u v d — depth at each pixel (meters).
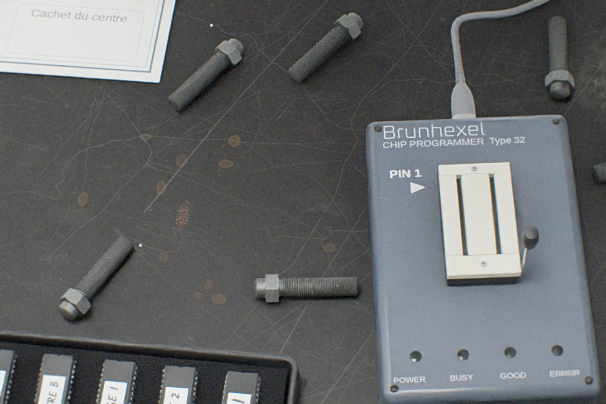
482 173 0.697
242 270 0.721
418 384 0.660
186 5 0.799
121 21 0.793
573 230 0.694
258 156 0.752
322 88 0.770
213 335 0.705
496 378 0.660
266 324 0.707
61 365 0.676
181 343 0.704
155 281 0.720
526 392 0.657
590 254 0.719
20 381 0.681
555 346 0.666
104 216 0.738
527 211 0.700
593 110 0.758
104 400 0.666
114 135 0.761
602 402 0.682
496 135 0.721
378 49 0.781
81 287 0.708
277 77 0.775
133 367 0.674
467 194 0.692
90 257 0.728
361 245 0.726
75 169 0.752
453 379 0.660
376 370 0.694
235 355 0.681
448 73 0.772
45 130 0.764
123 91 0.774
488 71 0.772
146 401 0.674
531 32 0.783
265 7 0.797
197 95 0.771
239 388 0.667
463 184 0.694
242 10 0.796
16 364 0.683
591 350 0.665
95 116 0.767
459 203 0.694
